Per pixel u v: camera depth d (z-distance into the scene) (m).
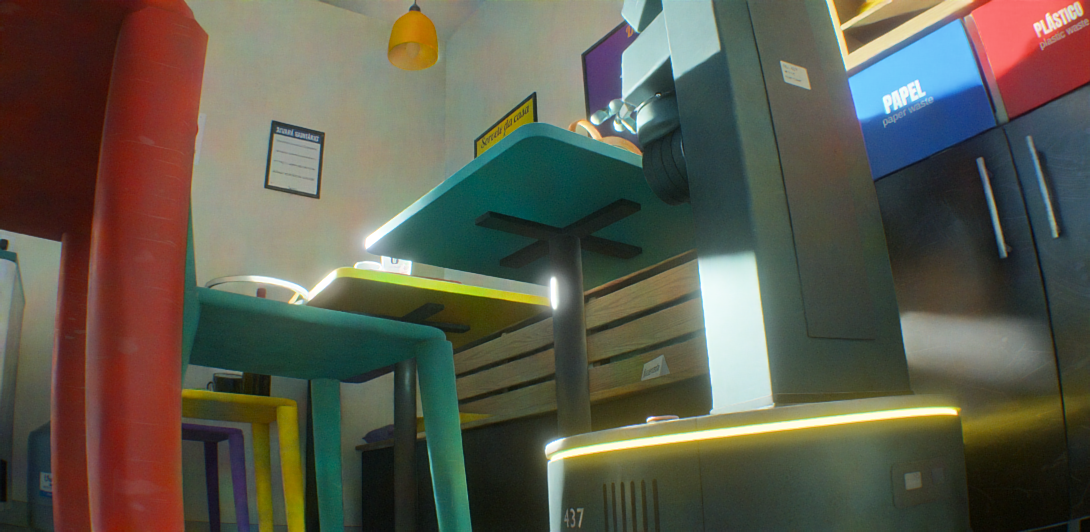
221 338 0.995
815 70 0.921
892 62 1.255
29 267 2.503
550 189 1.306
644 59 1.058
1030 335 0.962
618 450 0.727
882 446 0.645
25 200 0.533
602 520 0.724
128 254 0.291
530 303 1.997
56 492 0.559
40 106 0.405
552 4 3.210
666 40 1.007
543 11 3.266
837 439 0.643
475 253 1.604
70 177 0.502
